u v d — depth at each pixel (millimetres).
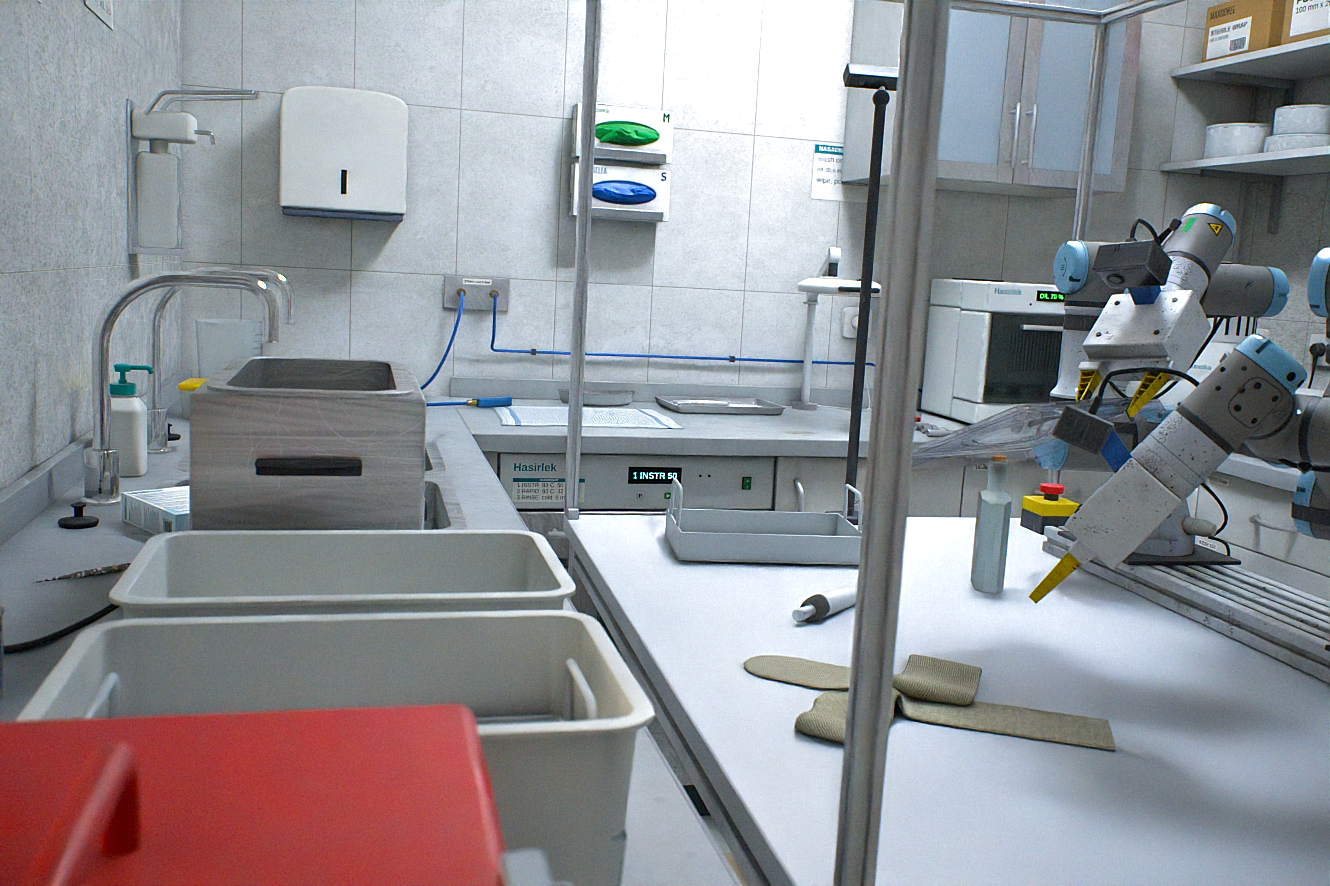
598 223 2970
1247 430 1049
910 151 650
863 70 1875
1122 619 1494
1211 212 1362
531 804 611
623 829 638
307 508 1045
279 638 747
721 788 980
